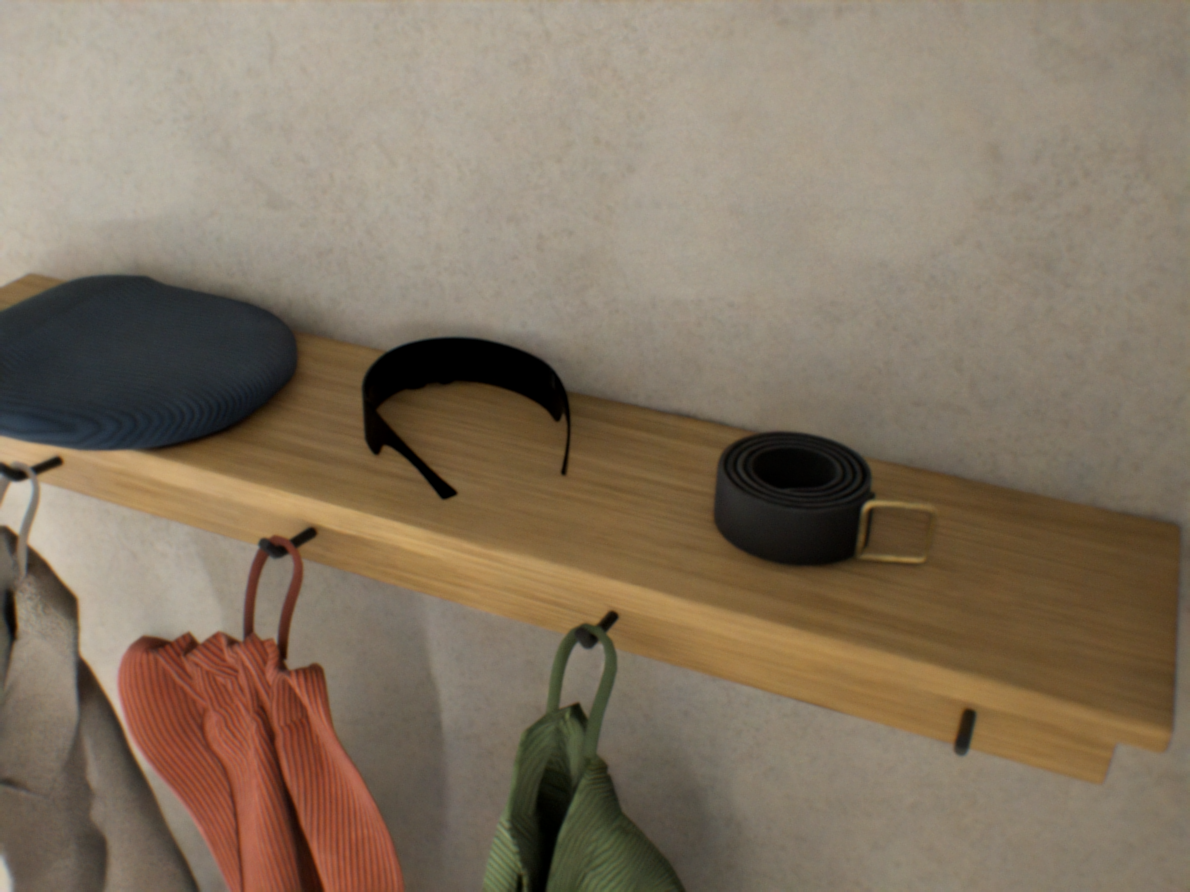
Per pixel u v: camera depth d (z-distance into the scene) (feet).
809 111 2.388
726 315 2.639
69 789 3.451
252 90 2.850
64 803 3.446
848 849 3.144
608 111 2.544
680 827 3.334
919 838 3.042
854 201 2.430
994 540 2.384
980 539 2.386
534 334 2.842
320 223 2.937
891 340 2.523
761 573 2.277
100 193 3.157
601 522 2.405
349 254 2.943
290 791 2.999
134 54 2.932
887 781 3.005
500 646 3.300
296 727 2.892
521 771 2.628
